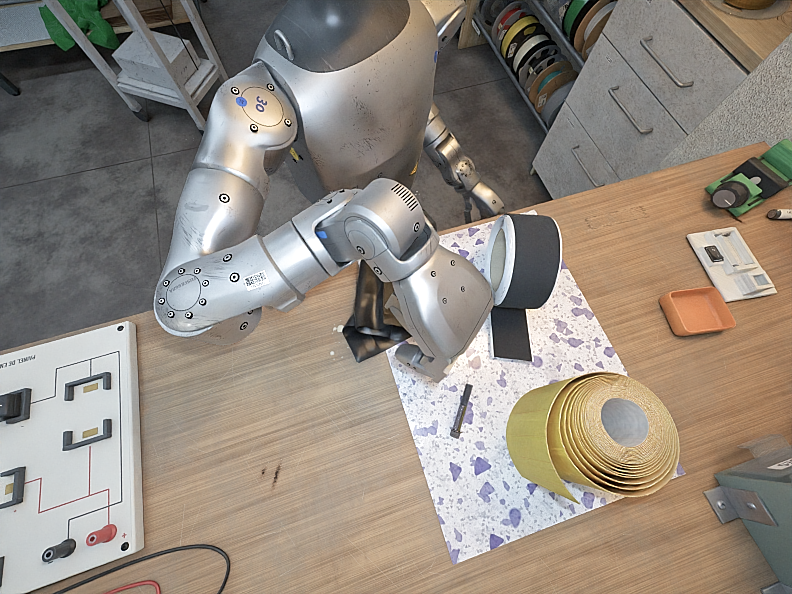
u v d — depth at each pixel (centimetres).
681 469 40.5
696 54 87.4
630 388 32.6
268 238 27.4
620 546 37.8
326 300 48.2
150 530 38.0
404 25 35.5
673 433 31.2
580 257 51.0
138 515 37.8
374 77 35.1
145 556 37.0
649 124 103.6
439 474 40.1
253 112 30.6
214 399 43.1
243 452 40.9
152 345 45.6
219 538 37.8
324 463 40.5
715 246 49.8
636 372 44.8
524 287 38.7
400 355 35.2
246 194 30.3
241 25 210.1
